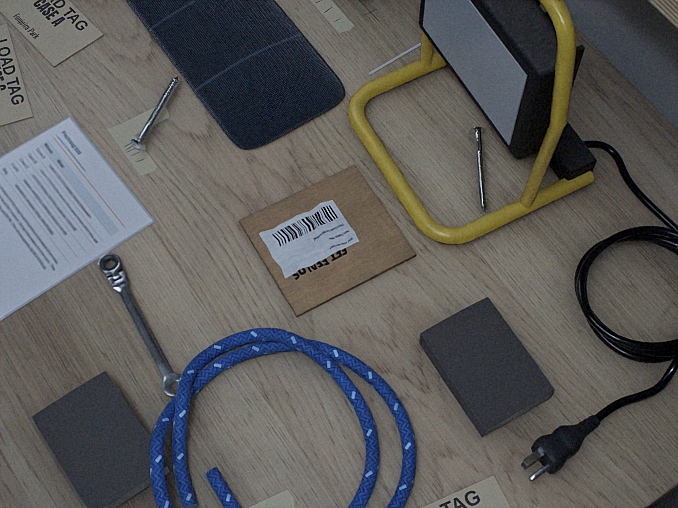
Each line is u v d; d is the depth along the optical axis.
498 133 0.921
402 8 1.103
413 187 1.004
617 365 0.922
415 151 1.022
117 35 1.085
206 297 0.950
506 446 0.888
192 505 0.856
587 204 0.996
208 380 0.906
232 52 1.060
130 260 0.967
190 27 1.076
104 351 0.926
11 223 0.983
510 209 0.975
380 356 0.925
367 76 1.063
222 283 0.956
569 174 0.981
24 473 0.876
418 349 0.928
